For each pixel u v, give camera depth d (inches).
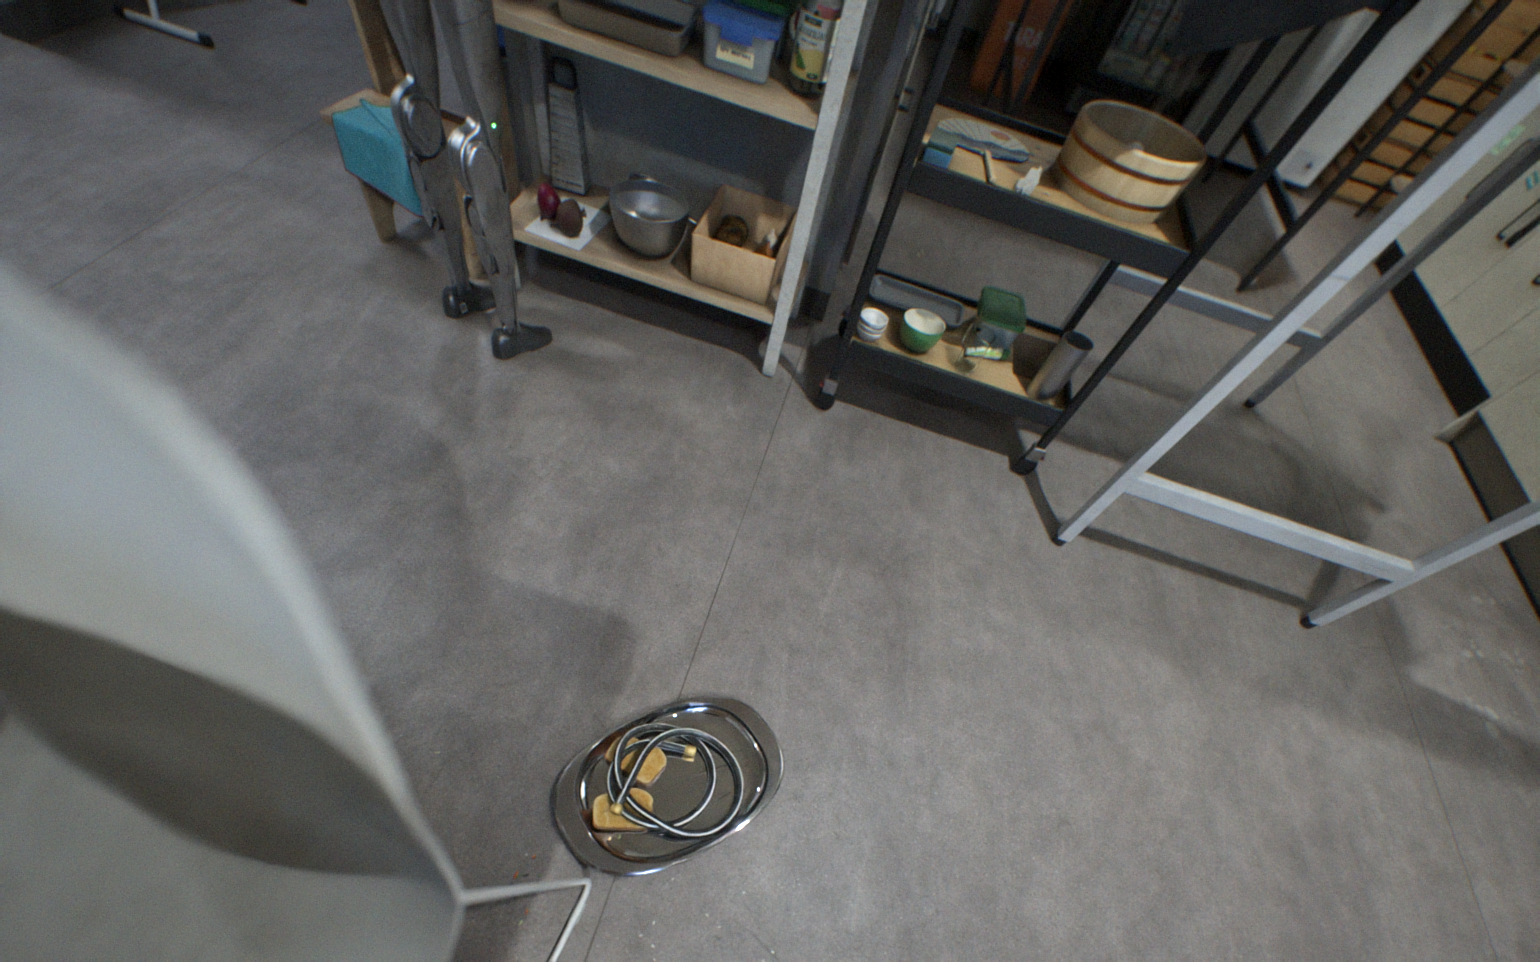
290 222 58.33
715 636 43.97
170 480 6.15
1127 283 63.56
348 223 59.72
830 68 38.45
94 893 15.73
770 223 56.59
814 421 57.09
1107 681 47.98
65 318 48.11
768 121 51.41
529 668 40.39
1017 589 51.11
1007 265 77.83
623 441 51.76
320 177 62.56
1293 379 75.95
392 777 9.61
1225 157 99.46
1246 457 66.04
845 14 36.19
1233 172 107.96
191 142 61.79
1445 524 66.21
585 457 50.17
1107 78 100.20
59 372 5.66
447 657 39.80
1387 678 53.33
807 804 39.07
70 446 6.85
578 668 40.98
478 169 41.31
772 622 45.38
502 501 46.61
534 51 50.49
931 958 35.81
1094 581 53.07
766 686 42.70
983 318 52.32
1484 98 95.06
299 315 52.55
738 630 44.55
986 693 45.51
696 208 58.83
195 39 70.56
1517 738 52.45
